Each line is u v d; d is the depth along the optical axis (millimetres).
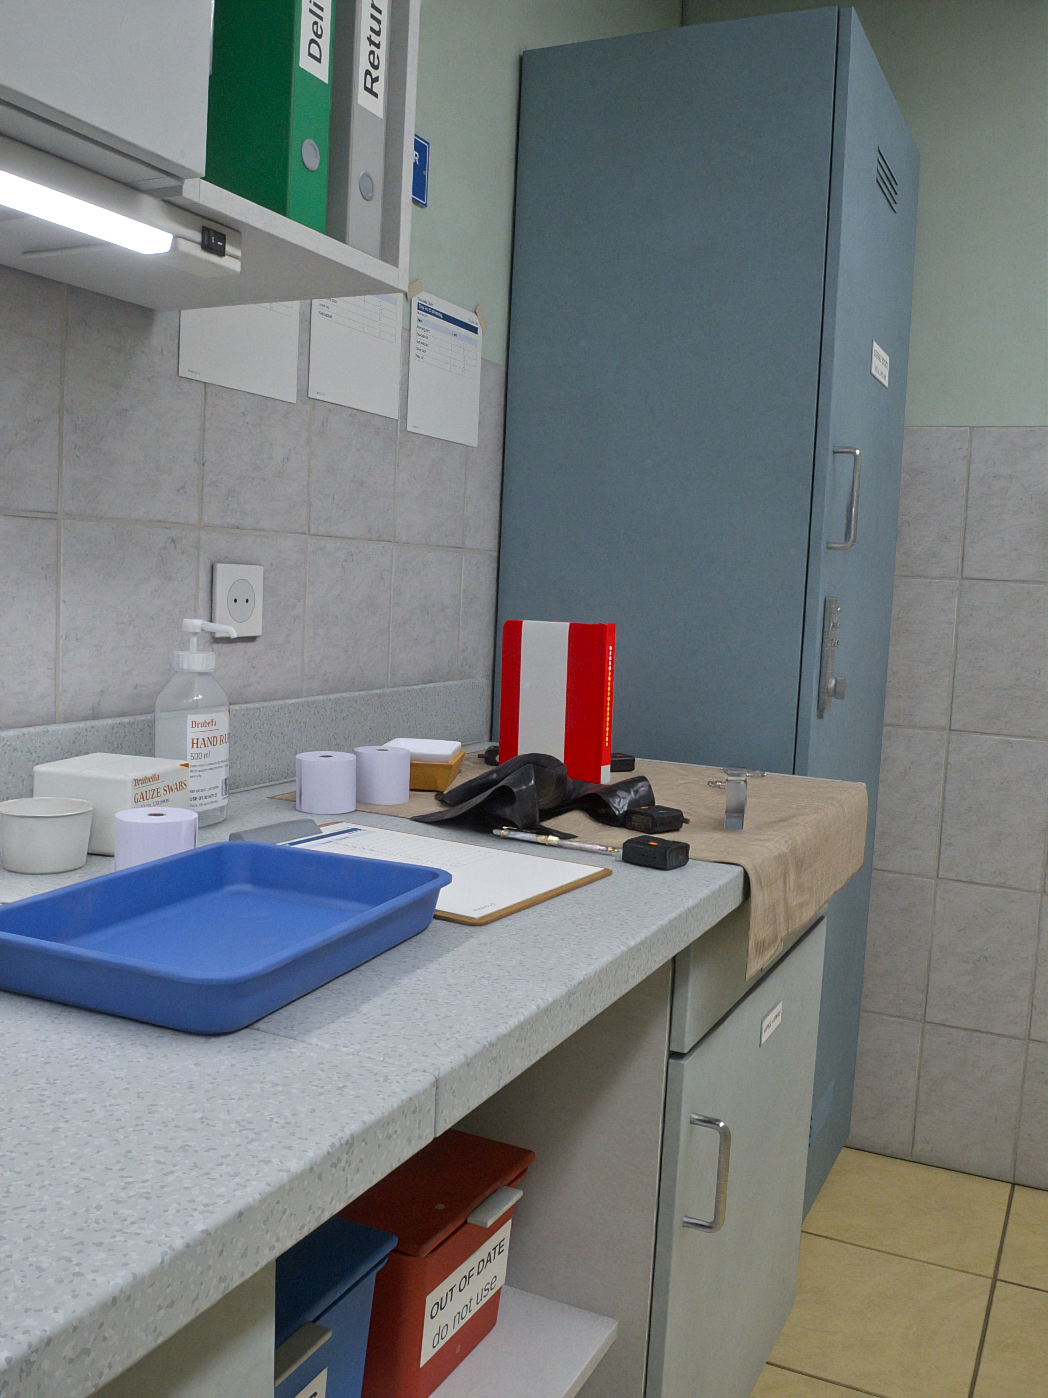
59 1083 606
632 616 1921
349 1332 962
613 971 868
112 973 688
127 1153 537
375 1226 1050
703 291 1835
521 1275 1280
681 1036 1187
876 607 2222
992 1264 2134
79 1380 421
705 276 1832
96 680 1246
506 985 791
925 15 2362
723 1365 1446
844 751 2064
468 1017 730
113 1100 590
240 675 1453
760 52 1772
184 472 1337
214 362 1361
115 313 1224
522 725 1654
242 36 988
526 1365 1152
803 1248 2172
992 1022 2442
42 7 691
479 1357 1161
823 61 1734
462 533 1908
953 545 2414
